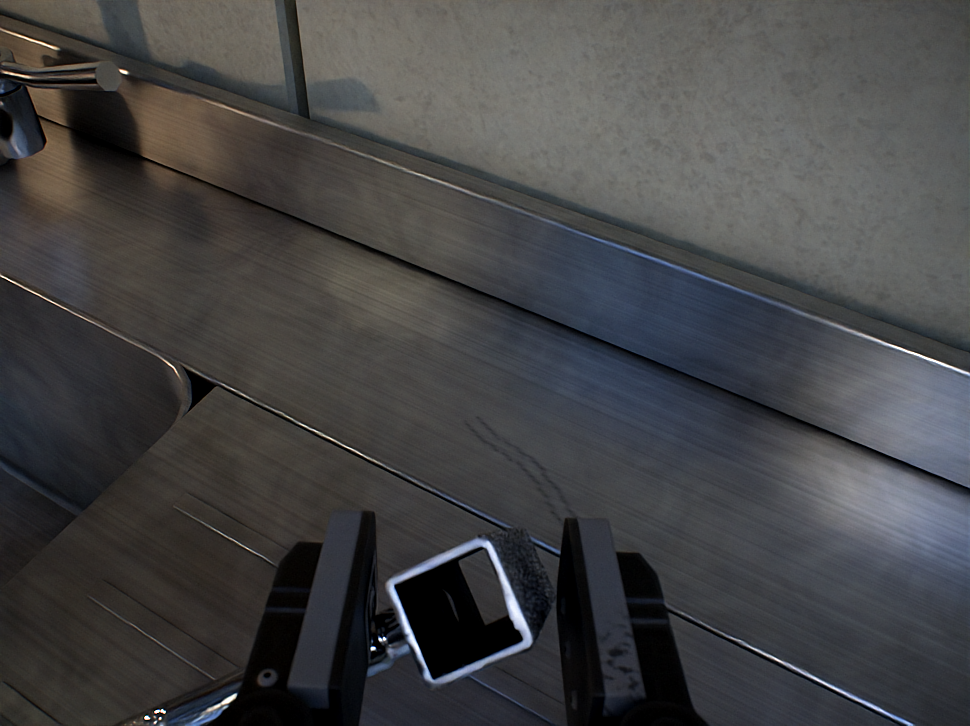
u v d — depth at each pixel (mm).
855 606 298
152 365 384
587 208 368
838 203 307
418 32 353
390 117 392
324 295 405
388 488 327
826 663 283
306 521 315
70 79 372
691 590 301
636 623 115
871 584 305
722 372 362
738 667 281
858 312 332
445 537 313
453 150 386
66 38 461
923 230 297
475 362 377
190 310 394
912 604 300
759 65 289
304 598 117
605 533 126
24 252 420
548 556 309
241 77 425
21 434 561
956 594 303
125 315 390
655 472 338
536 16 320
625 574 124
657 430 353
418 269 422
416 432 348
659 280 347
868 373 323
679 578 304
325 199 422
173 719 133
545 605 131
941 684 278
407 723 264
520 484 331
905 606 299
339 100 402
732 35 287
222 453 336
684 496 330
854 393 333
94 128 487
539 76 337
